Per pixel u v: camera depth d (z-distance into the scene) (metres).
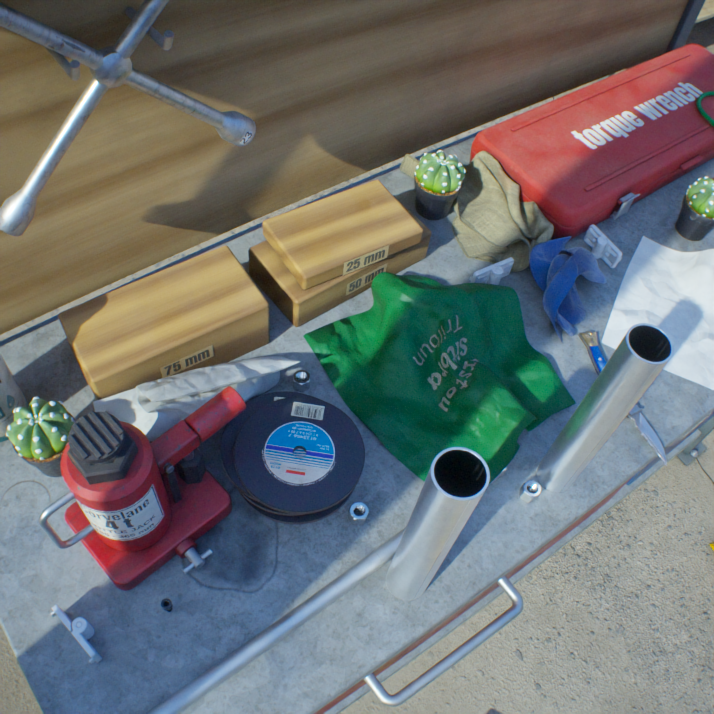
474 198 1.001
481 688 1.390
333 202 0.875
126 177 0.764
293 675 0.642
